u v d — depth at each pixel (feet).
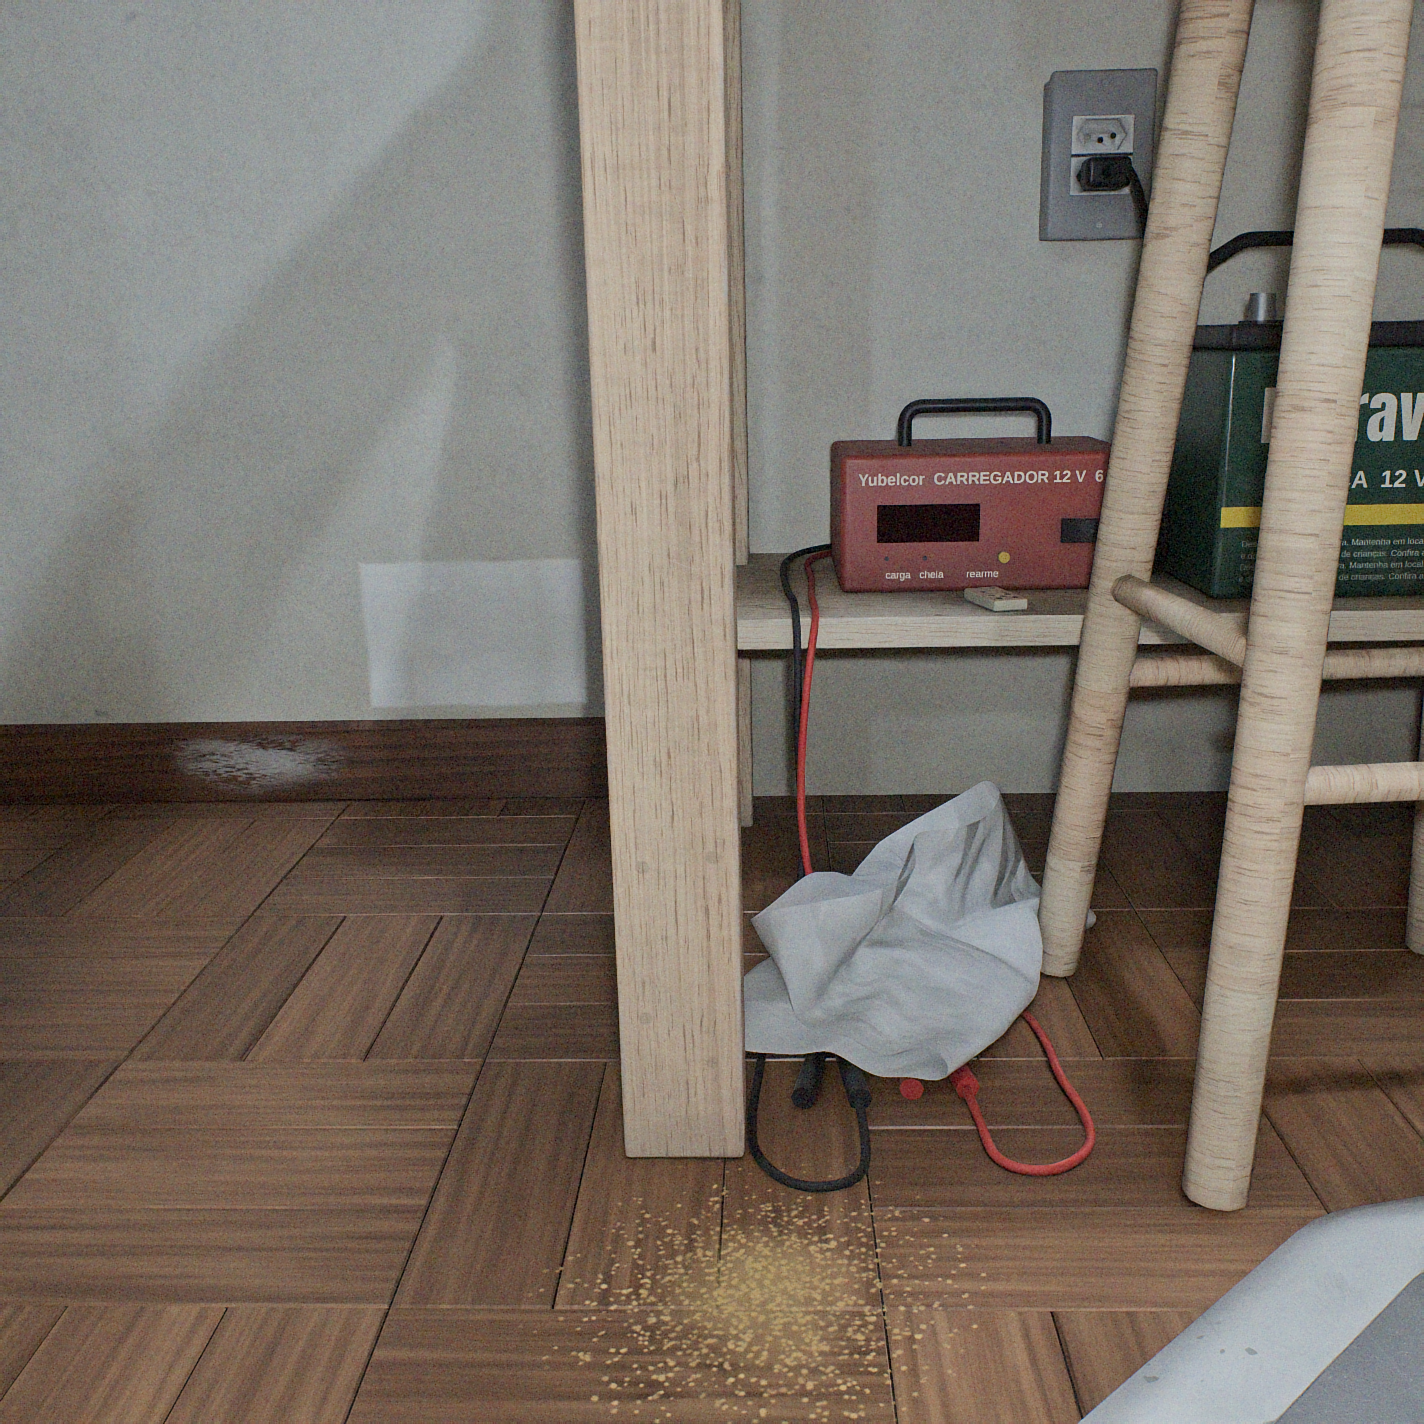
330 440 3.858
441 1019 2.784
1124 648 2.639
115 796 4.129
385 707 4.055
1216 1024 2.063
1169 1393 0.608
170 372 3.825
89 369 3.830
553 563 3.923
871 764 4.049
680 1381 1.804
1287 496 1.921
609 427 1.984
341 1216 2.162
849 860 3.572
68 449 3.890
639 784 2.123
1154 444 2.503
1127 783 4.037
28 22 3.603
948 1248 2.055
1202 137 2.331
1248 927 2.017
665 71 1.859
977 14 3.520
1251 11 2.292
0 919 3.322
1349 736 3.977
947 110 3.582
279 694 4.056
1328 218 1.849
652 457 1.993
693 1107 2.265
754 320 3.735
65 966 3.061
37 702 4.088
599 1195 2.201
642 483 2.004
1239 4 2.266
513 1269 2.030
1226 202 3.616
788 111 3.596
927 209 3.646
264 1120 2.435
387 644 4.005
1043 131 3.568
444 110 3.624
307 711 4.066
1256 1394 0.600
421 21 3.570
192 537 3.943
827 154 3.620
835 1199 2.177
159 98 3.640
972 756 4.032
